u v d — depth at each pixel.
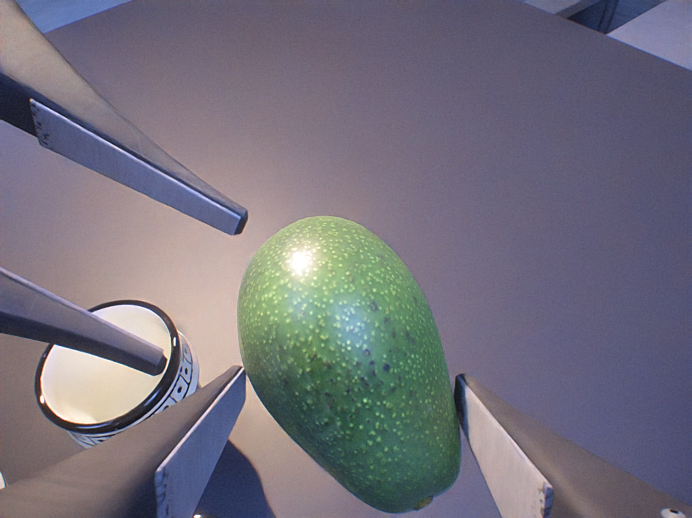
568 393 0.347
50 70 0.134
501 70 0.608
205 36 0.719
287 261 0.123
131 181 0.144
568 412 0.338
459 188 0.483
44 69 0.133
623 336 0.371
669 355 0.358
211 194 0.140
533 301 0.396
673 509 0.066
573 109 0.550
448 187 0.485
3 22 0.134
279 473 0.327
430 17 0.707
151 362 0.114
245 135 0.561
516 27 0.673
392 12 0.725
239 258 0.447
